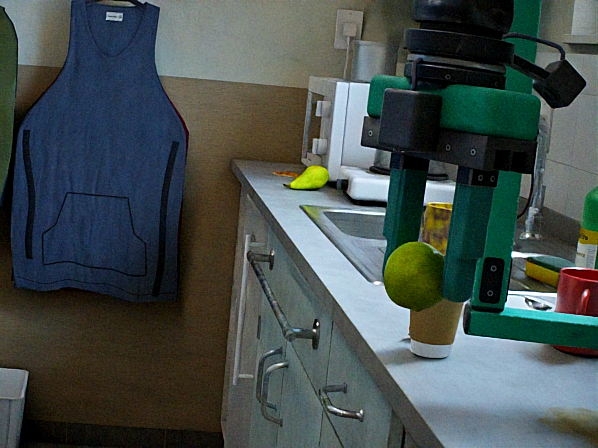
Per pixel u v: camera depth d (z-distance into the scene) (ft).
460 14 2.091
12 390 10.238
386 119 2.152
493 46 2.098
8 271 10.120
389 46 9.030
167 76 10.019
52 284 9.839
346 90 8.565
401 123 2.117
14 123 9.888
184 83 10.054
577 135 7.031
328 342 5.068
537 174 6.872
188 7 9.934
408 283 2.182
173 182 9.843
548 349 4.166
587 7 7.273
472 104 2.061
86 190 9.745
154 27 9.571
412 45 2.144
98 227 9.812
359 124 8.624
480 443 3.018
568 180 7.137
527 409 3.372
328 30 10.157
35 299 10.204
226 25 10.014
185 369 10.535
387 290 2.228
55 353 10.323
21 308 10.200
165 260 9.979
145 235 9.882
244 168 9.479
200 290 10.419
